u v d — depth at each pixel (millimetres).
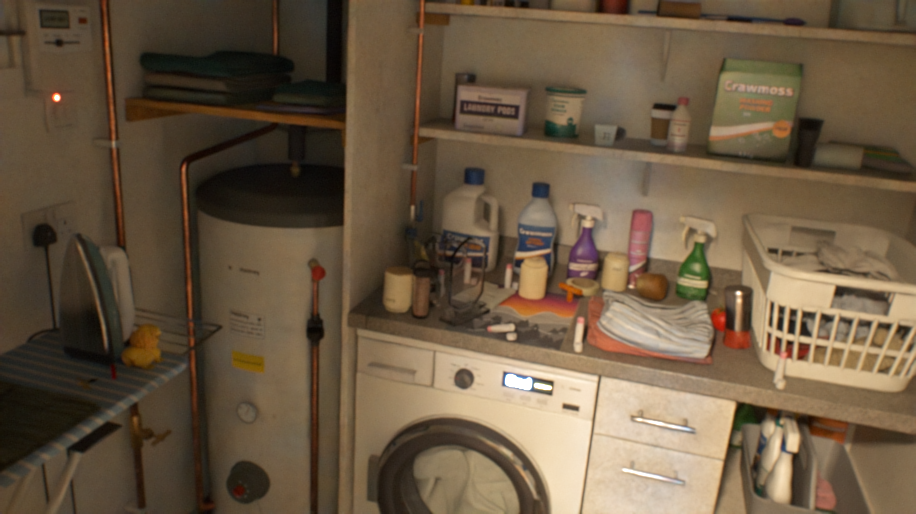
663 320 1557
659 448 1599
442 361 1717
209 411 2080
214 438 2077
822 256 1658
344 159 2298
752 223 1877
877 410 1405
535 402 1674
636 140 1967
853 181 1648
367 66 1611
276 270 1828
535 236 1990
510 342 1597
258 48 2283
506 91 1868
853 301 1517
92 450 1844
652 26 1687
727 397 1486
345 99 1832
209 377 2035
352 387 1810
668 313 1742
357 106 1591
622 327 1543
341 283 1898
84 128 1664
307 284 1853
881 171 1738
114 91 1654
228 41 2149
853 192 1890
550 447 1701
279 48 2262
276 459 1992
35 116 1529
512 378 1673
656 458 1607
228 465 2050
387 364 1765
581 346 1573
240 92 1754
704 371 1522
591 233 2127
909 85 1787
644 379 1529
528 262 1844
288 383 1925
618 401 1597
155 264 1979
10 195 1498
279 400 1938
